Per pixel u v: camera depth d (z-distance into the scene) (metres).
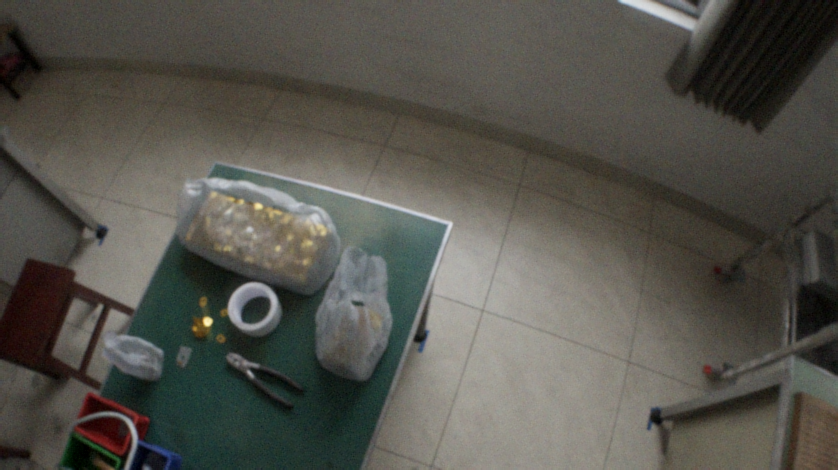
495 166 1.898
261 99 2.051
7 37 2.002
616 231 1.803
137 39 1.908
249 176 1.051
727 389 1.163
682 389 1.623
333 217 1.011
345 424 0.895
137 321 0.967
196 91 2.094
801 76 0.917
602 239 1.795
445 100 1.809
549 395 1.641
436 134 1.952
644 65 1.271
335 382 0.917
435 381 1.671
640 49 1.221
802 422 0.818
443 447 1.610
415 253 0.981
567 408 1.626
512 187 1.868
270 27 1.677
